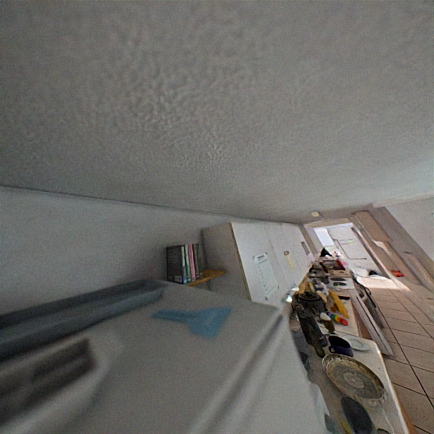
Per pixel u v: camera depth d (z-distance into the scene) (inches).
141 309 11.21
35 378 5.32
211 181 22.65
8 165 13.63
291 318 49.81
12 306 13.95
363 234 121.82
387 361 53.55
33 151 12.35
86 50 6.83
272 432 4.59
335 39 7.55
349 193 42.15
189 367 5.21
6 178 15.56
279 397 5.42
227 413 3.99
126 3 5.69
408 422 27.77
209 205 36.18
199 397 4.13
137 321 9.29
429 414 37.71
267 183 26.40
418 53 8.69
